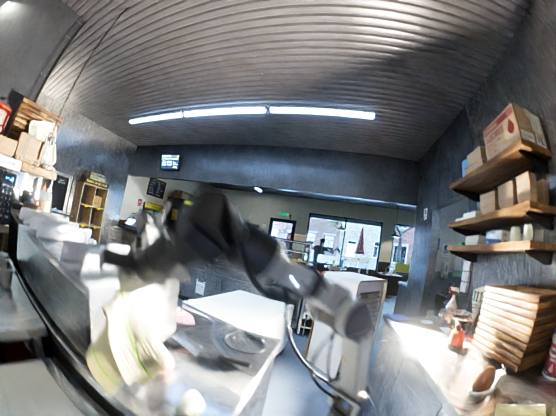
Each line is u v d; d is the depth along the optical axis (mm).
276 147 3808
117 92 2426
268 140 3635
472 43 906
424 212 2762
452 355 707
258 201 8255
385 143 2927
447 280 2698
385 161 3323
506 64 799
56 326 446
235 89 2326
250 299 2399
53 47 872
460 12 722
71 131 2915
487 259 1192
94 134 3474
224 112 2748
